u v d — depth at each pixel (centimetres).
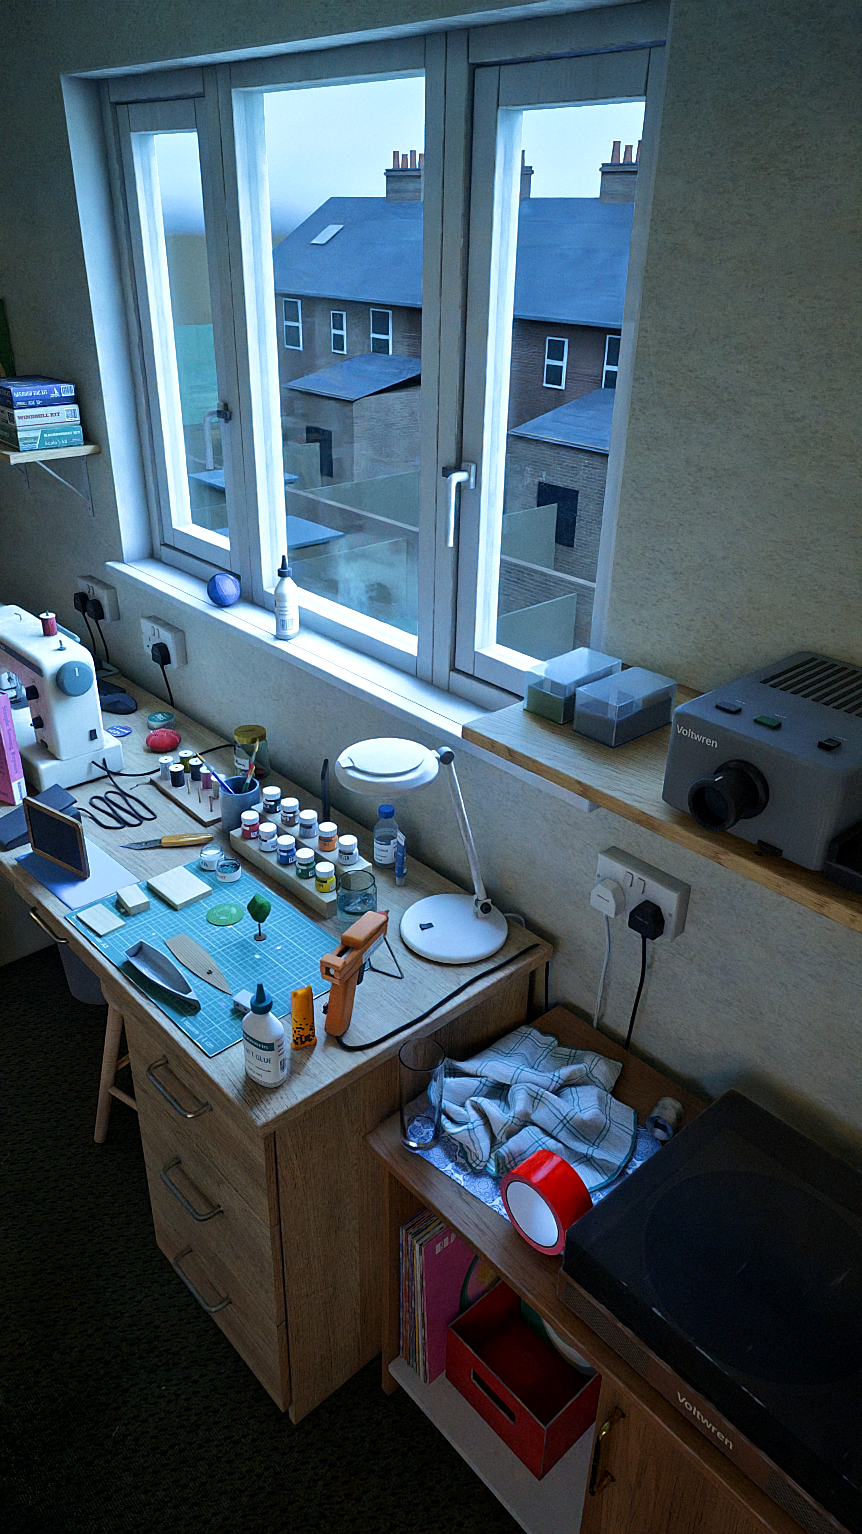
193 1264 183.8
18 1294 194.6
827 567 120.2
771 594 126.6
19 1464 169.0
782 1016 145.4
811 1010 141.3
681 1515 120.0
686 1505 118.6
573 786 116.6
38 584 302.9
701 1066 160.3
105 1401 177.6
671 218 121.7
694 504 130.8
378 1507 164.1
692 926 152.8
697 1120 153.3
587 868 165.7
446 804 188.5
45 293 243.7
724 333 121.0
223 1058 145.9
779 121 109.7
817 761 95.0
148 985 158.9
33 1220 208.5
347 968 145.6
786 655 127.6
